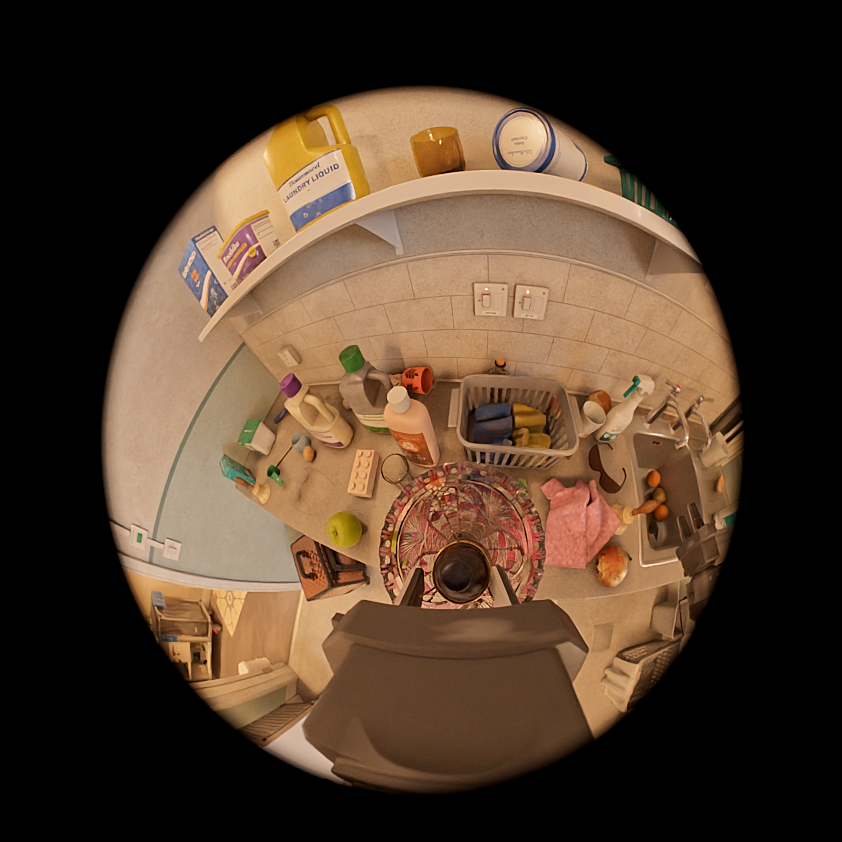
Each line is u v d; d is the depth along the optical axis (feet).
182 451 1.447
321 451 2.226
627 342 1.099
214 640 3.023
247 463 2.521
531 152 0.256
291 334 2.069
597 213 0.494
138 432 0.747
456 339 1.796
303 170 0.374
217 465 2.042
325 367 2.547
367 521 1.717
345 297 1.587
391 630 0.191
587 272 0.859
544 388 1.533
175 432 1.326
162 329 0.856
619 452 1.413
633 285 0.709
